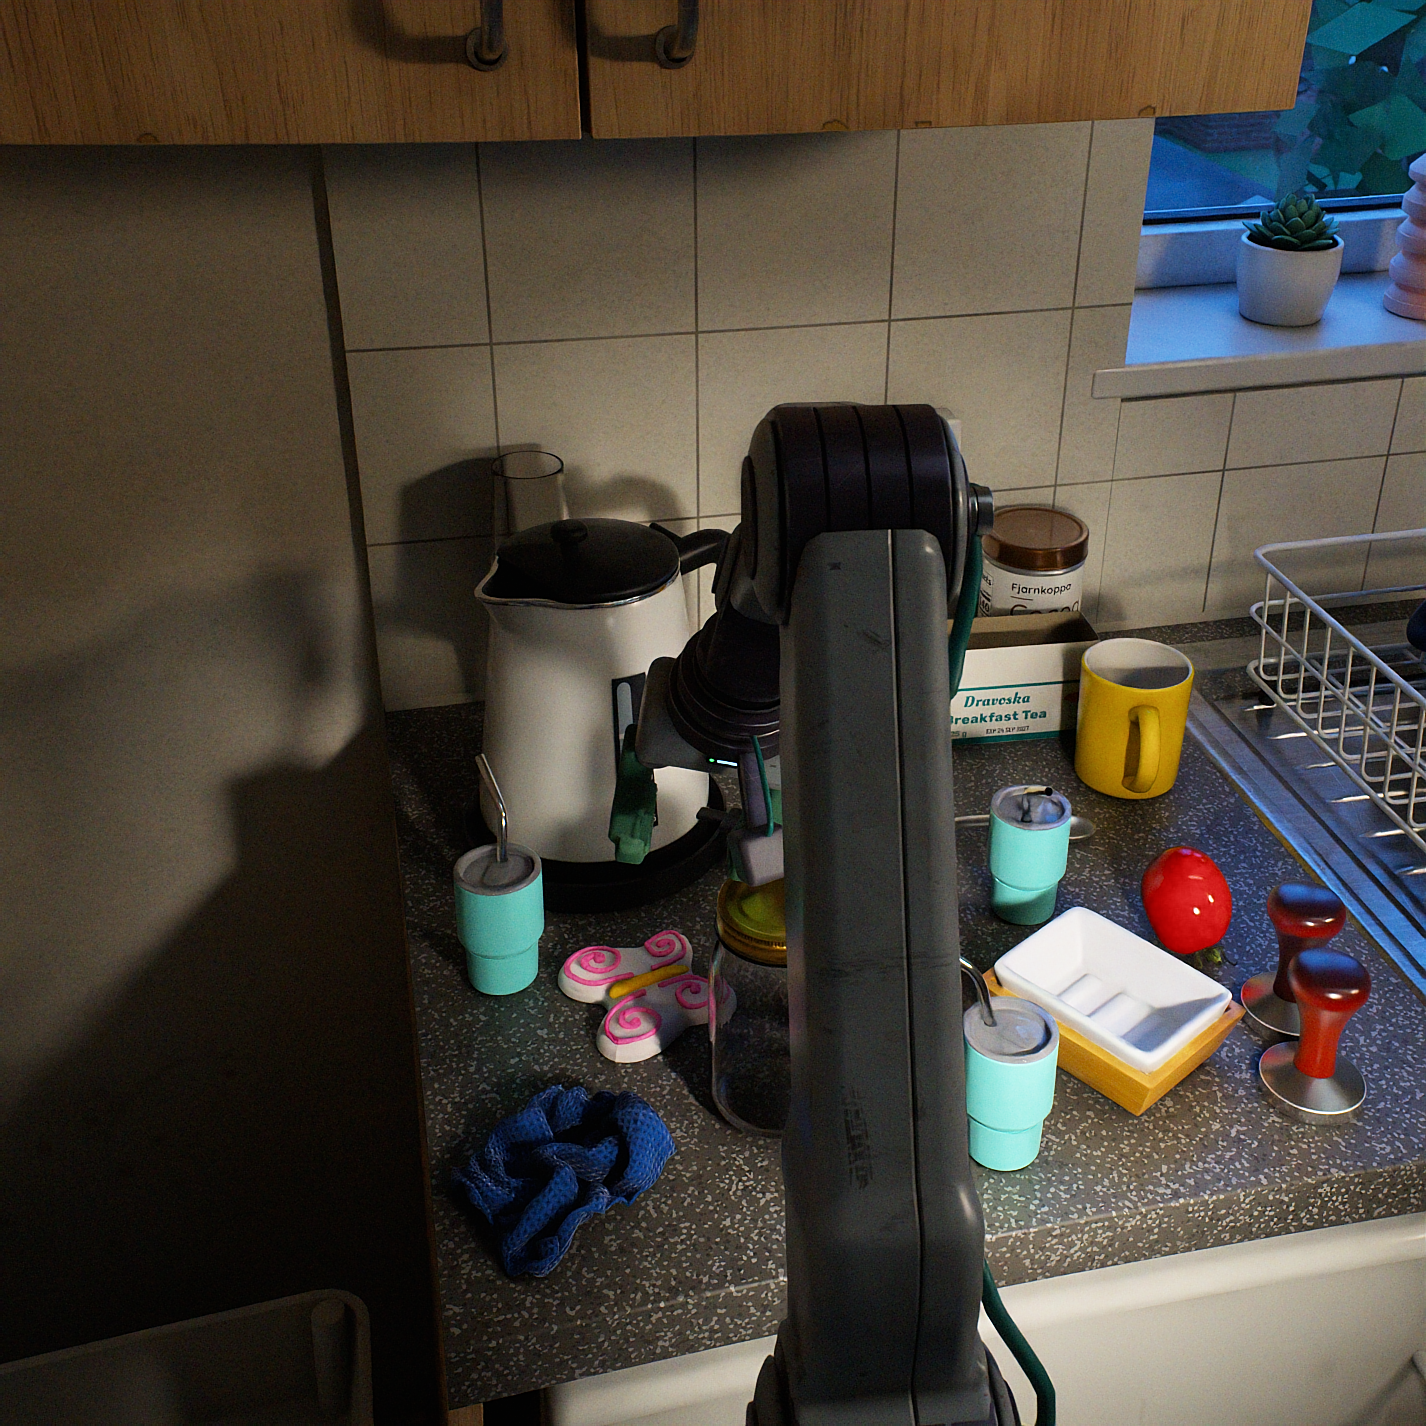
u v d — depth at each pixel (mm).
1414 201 1518
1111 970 1094
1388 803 1327
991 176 1332
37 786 1364
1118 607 1542
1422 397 1525
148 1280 1600
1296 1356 1067
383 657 1379
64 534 1283
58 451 1256
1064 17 981
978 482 1448
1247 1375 1063
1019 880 1153
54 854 1393
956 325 1380
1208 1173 992
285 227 1226
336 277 1241
